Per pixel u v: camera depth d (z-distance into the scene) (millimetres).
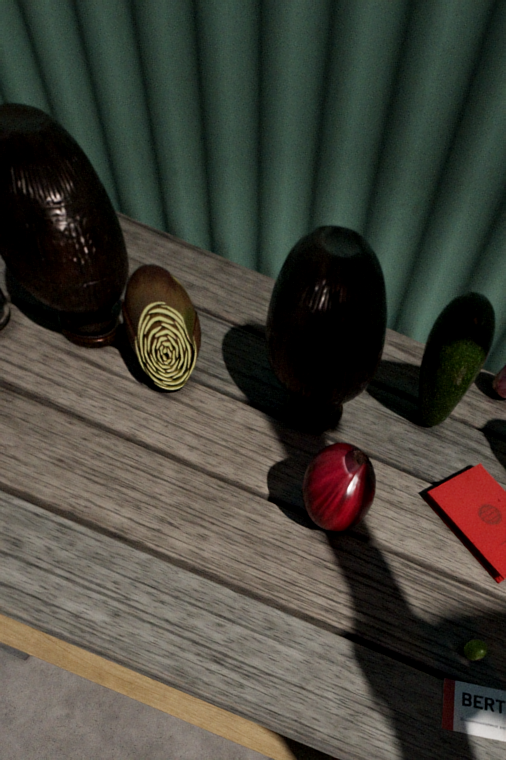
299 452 386
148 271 315
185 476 360
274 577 340
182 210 451
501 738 321
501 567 363
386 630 339
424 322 460
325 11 309
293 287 287
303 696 311
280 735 860
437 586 360
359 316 292
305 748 858
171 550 335
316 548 355
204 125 386
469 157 339
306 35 322
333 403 349
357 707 314
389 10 299
